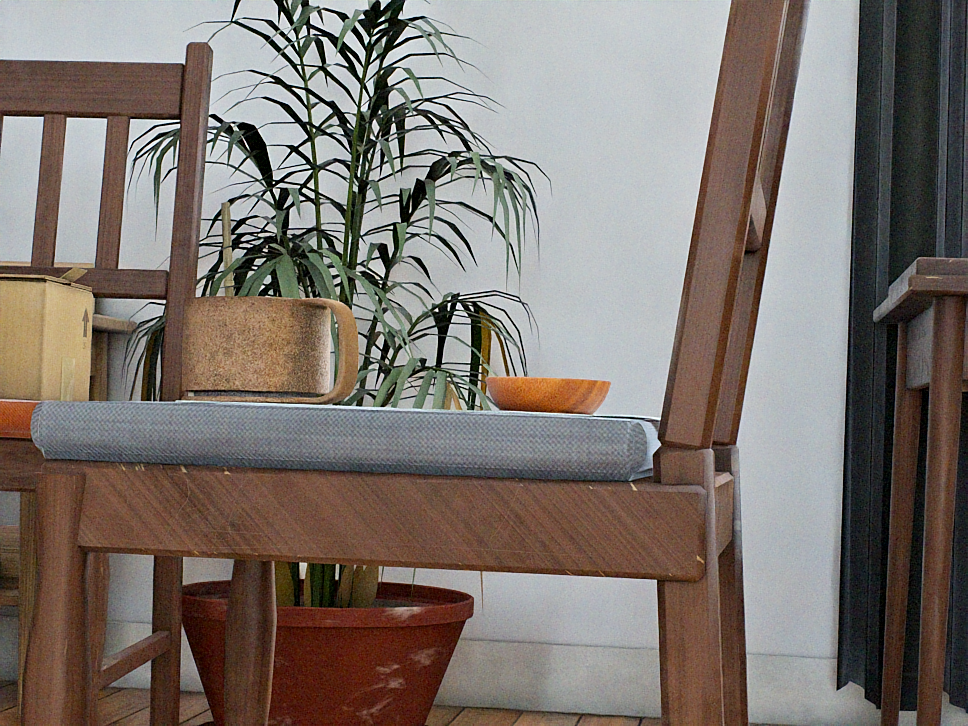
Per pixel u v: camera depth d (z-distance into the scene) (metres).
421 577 3.047
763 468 2.978
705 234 1.027
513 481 1.031
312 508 1.048
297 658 2.351
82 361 2.017
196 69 2.238
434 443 1.036
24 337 1.875
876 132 2.844
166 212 3.138
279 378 1.149
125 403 1.082
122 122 2.242
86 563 1.081
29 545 2.778
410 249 3.076
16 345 1.875
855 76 2.987
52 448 1.082
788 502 2.970
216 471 1.060
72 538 1.070
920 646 2.180
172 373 2.170
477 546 1.031
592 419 1.033
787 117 1.373
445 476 1.039
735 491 1.366
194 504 1.061
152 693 2.168
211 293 2.302
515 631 3.022
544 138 3.053
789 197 2.992
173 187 3.138
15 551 2.962
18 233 3.173
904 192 2.846
